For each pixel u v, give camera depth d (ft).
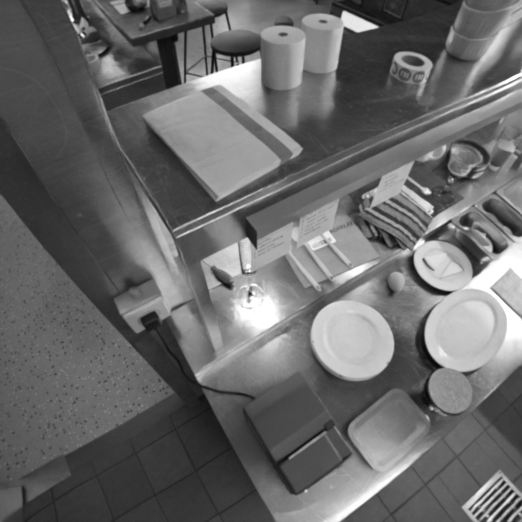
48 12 1.061
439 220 3.386
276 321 2.829
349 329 2.842
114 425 5.313
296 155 1.627
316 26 1.821
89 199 1.689
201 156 1.583
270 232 1.514
